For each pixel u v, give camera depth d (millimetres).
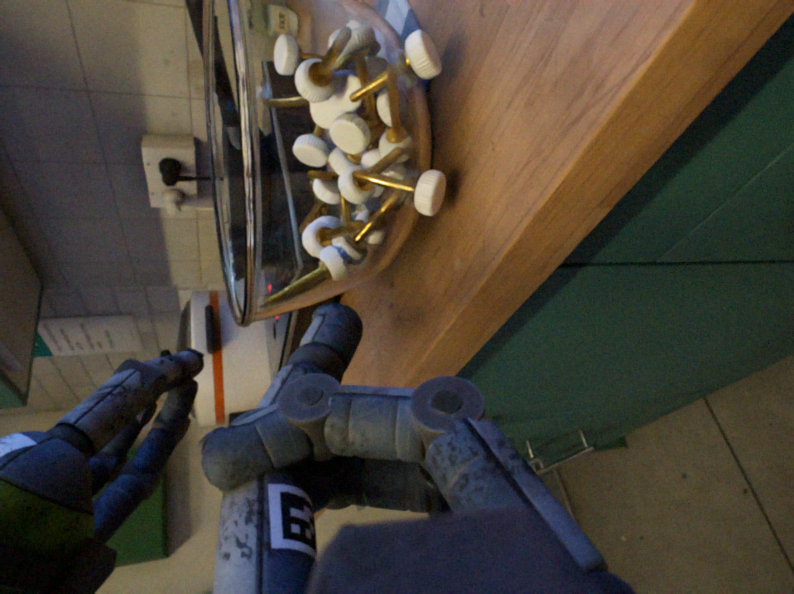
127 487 260
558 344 483
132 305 1267
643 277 389
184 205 902
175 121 823
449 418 110
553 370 555
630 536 1314
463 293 273
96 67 713
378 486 128
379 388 122
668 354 606
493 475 96
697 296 453
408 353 353
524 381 568
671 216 316
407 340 354
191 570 1581
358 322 169
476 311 282
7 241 915
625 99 163
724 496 1058
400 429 113
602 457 1404
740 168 284
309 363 149
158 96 777
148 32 688
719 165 277
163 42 705
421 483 126
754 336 626
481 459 99
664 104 169
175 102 792
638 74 156
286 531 105
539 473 1055
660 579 1224
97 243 1032
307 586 99
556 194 202
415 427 112
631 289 404
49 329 1270
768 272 440
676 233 337
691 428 1130
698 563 1121
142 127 818
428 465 109
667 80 160
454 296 283
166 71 744
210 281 1238
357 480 130
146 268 1139
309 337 159
